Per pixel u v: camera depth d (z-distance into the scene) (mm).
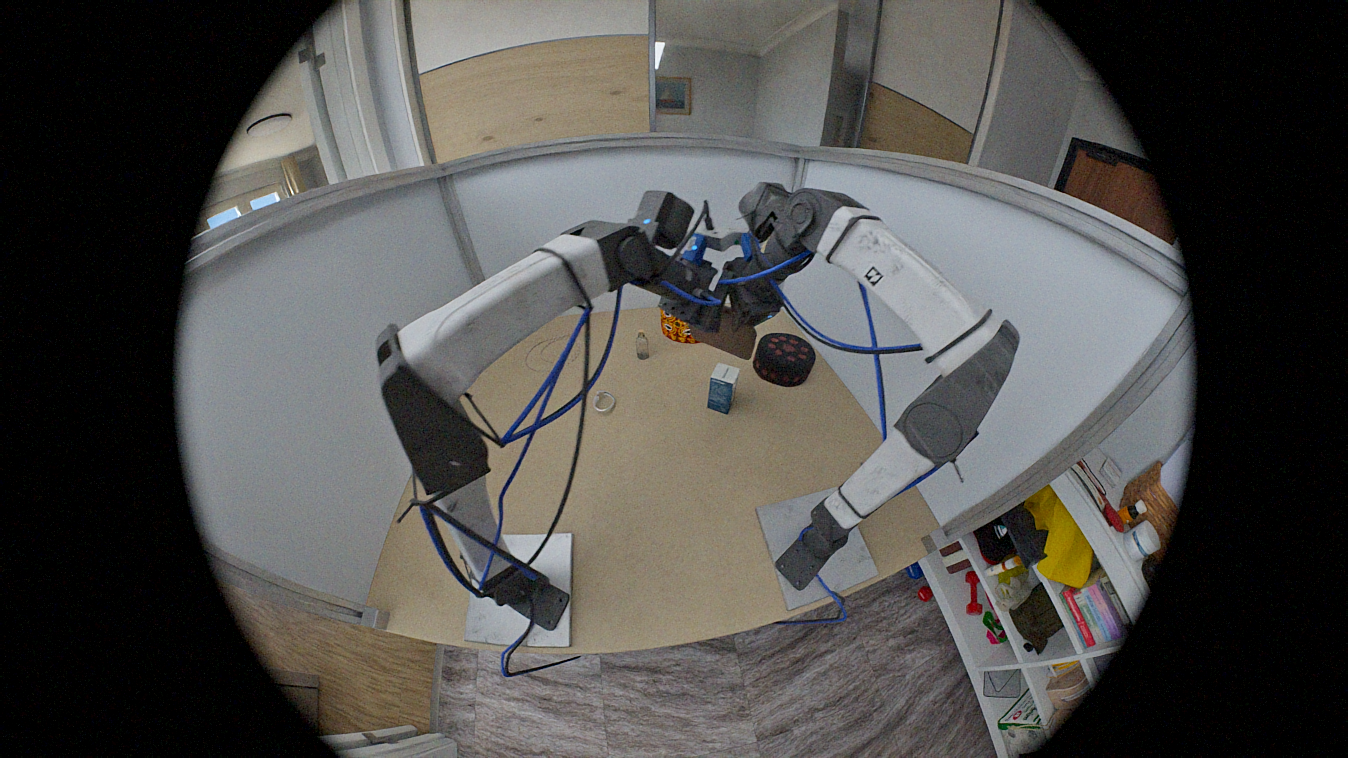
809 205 241
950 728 391
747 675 692
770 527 482
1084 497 302
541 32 492
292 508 206
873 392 683
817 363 881
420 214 564
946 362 178
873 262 219
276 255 193
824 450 627
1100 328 167
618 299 360
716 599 398
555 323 1037
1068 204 162
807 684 648
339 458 326
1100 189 543
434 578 364
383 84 397
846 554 432
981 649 505
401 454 498
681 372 831
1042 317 254
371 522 368
